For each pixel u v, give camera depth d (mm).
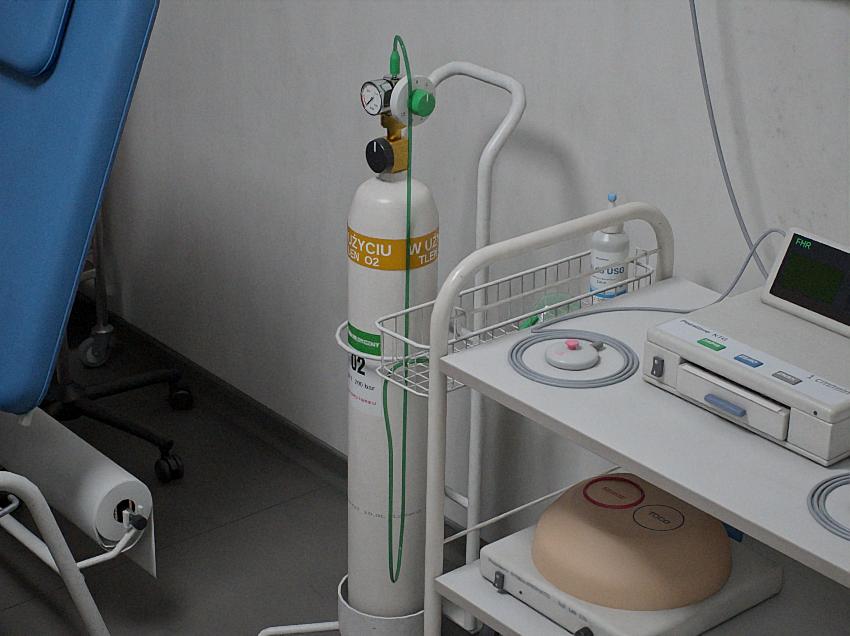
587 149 2847
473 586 2516
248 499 3580
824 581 2542
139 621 3186
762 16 2509
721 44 2580
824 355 2239
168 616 3202
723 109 2608
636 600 2374
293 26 3374
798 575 2555
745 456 2160
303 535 3459
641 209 2568
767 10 2500
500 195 3038
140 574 3325
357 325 2804
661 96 2696
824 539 1989
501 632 2442
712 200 2669
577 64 2816
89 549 3401
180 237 3892
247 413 3856
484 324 2826
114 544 3021
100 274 4020
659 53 2677
